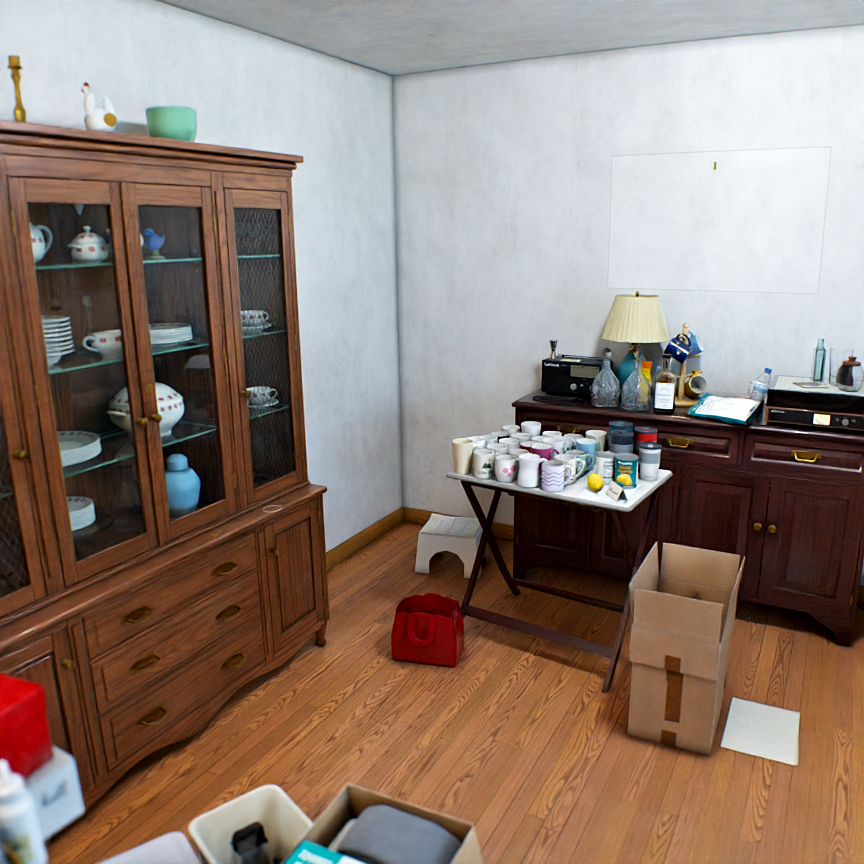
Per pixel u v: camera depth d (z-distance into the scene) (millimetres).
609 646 2818
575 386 3481
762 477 3019
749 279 3276
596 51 3349
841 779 2260
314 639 3148
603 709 2649
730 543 3142
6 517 1875
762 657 2952
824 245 3105
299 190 3311
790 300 3217
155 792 2257
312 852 1523
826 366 3209
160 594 2259
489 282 3860
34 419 1901
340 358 3729
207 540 2425
